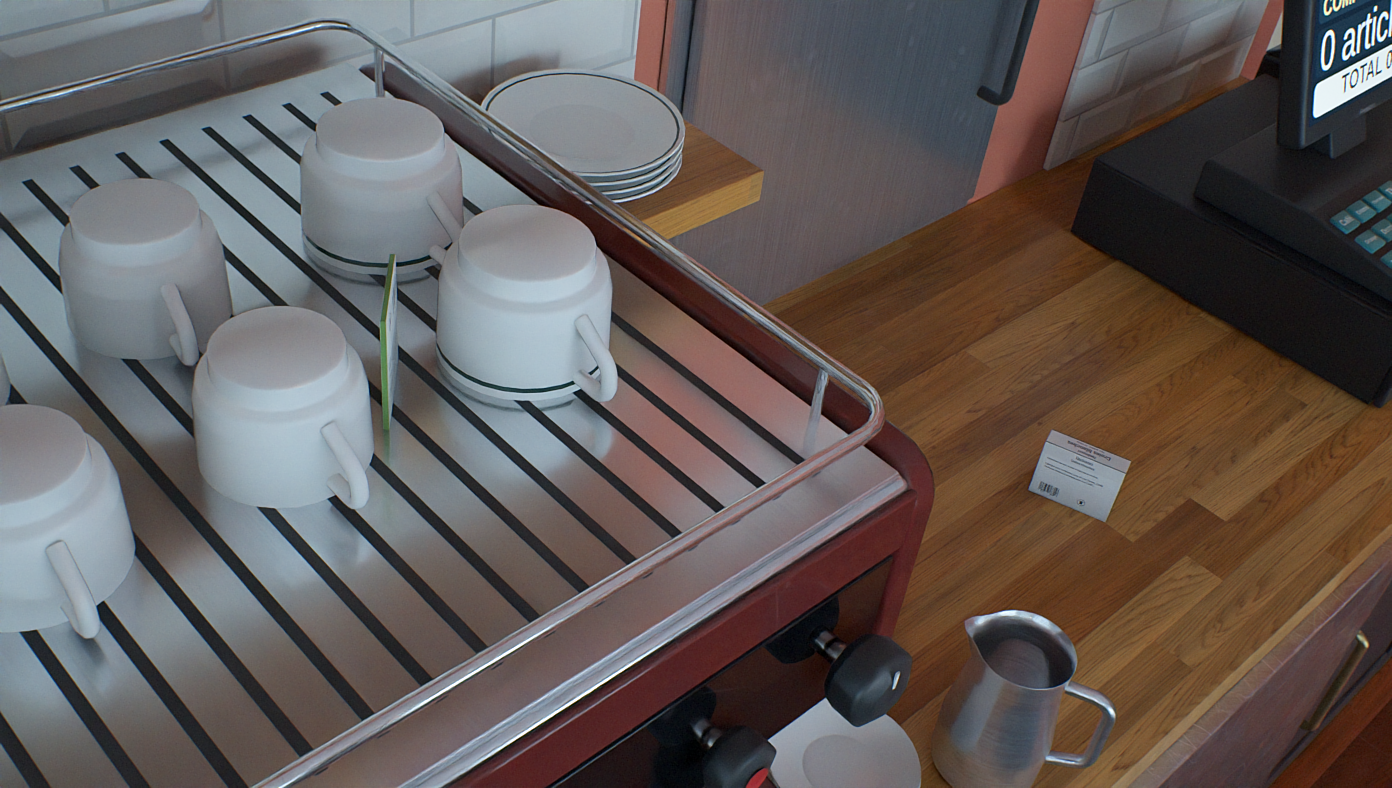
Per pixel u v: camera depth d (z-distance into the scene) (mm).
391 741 568
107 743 553
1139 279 1757
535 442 708
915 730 1201
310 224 797
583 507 678
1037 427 1520
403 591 627
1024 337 1640
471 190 872
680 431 726
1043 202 1870
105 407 694
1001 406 1540
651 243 784
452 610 621
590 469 698
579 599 580
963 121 1663
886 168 1601
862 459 725
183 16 932
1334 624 1453
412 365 742
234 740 560
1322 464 1525
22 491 563
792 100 1409
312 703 577
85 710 563
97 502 585
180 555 629
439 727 575
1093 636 1303
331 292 781
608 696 608
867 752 1122
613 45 1222
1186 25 1985
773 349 785
